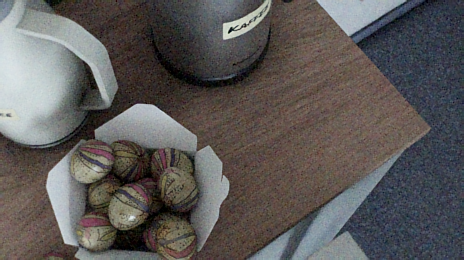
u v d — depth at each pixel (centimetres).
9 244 73.0
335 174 77.5
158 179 66.2
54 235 73.6
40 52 62.5
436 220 166.0
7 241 73.2
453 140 175.2
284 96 81.6
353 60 84.0
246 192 76.3
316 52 84.3
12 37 59.1
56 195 65.3
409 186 169.6
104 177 68.0
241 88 81.9
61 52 65.2
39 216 74.5
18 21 58.7
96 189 66.9
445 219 166.2
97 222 63.9
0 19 56.9
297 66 83.4
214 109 80.6
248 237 74.1
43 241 73.3
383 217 166.0
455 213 166.9
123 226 64.3
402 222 165.6
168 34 72.6
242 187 76.6
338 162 78.2
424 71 183.7
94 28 84.9
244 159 78.0
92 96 73.3
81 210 67.9
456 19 191.1
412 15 191.3
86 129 79.0
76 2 86.4
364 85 82.5
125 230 69.8
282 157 78.2
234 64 77.4
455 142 175.0
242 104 81.0
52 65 64.3
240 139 79.0
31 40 61.3
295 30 85.6
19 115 67.6
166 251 62.0
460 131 176.4
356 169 77.9
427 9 192.3
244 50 75.4
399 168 171.5
